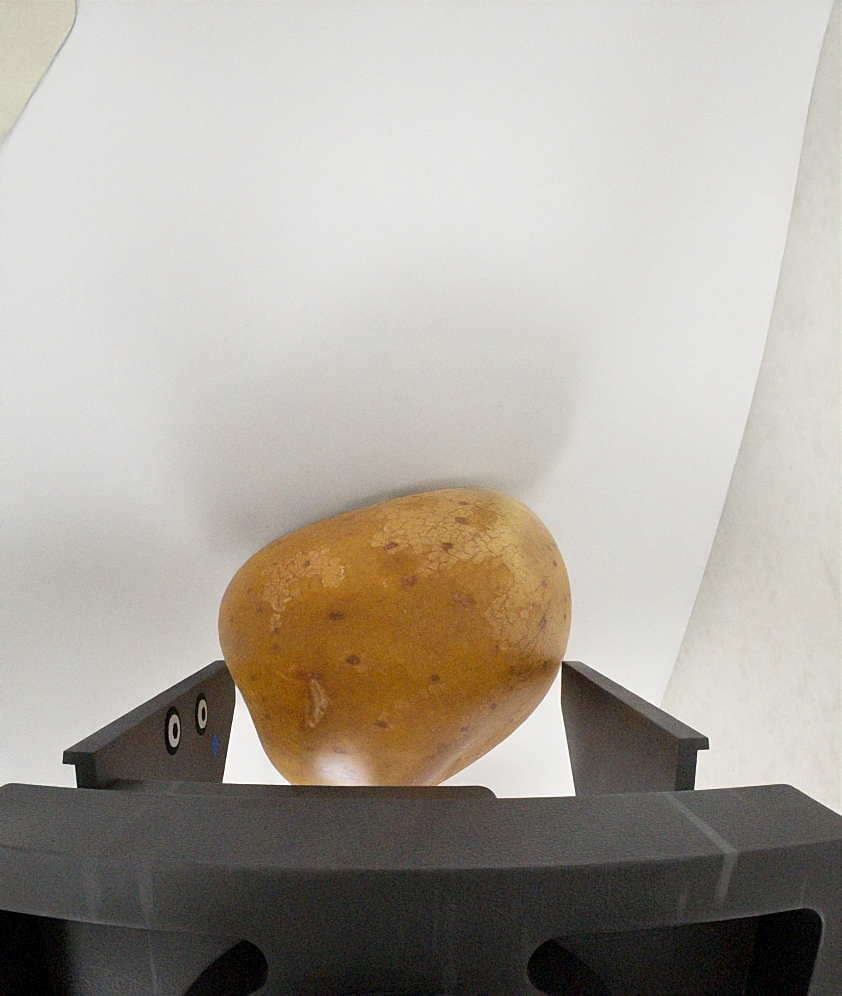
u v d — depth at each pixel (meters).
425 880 0.058
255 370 0.136
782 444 0.216
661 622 0.278
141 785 0.088
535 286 0.149
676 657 0.308
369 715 0.134
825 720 0.239
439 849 0.062
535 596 0.147
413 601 0.133
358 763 0.138
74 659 0.166
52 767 0.188
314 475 0.160
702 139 0.135
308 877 0.058
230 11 0.087
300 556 0.138
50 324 0.111
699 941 0.074
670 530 0.236
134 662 0.175
